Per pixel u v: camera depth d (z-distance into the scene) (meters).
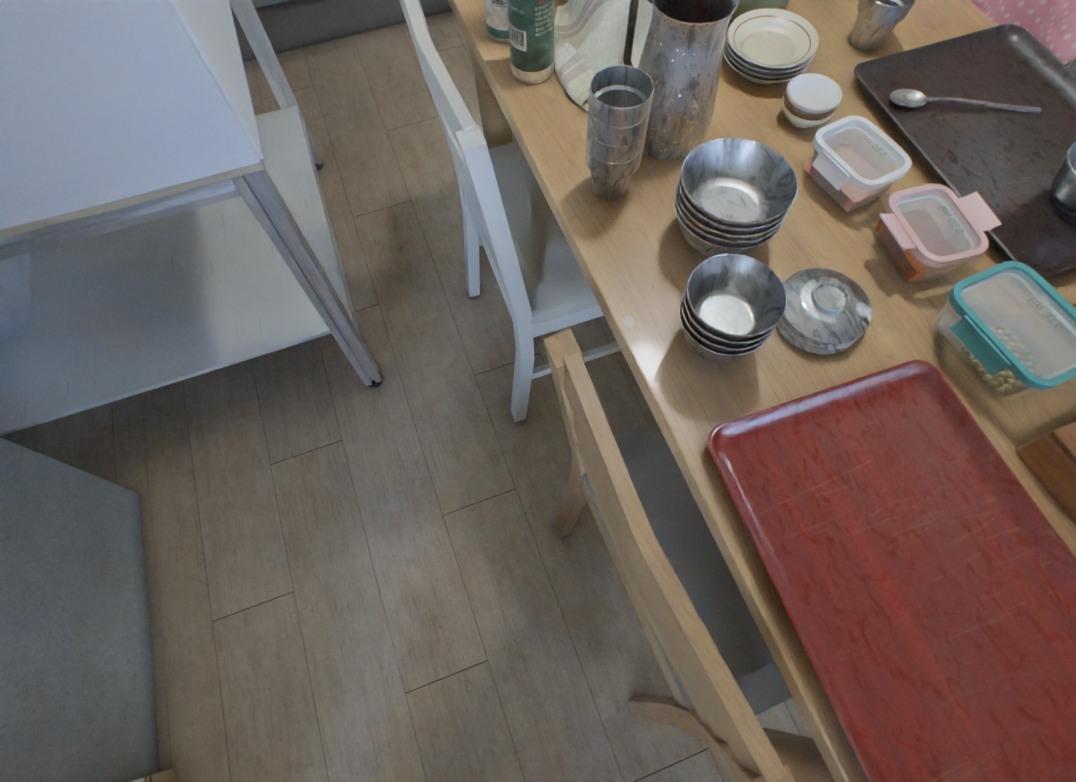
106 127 0.711
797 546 0.601
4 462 1.033
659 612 0.507
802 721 1.173
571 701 1.193
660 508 0.890
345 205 1.766
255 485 1.397
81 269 1.389
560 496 1.376
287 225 0.956
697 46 0.696
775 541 0.604
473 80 1.995
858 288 0.707
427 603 1.278
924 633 0.565
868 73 0.896
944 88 0.886
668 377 0.693
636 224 0.792
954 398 0.653
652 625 0.709
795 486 0.628
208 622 1.267
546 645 1.239
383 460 1.420
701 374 0.694
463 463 1.414
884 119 0.870
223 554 1.329
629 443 0.938
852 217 0.792
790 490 0.626
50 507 1.101
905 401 0.668
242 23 1.402
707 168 0.739
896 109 0.869
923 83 0.891
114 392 1.248
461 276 1.647
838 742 0.533
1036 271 0.736
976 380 0.686
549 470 1.404
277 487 1.394
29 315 1.331
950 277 0.748
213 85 0.712
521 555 1.320
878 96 0.880
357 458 1.423
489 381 1.507
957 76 0.896
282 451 1.433
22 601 0.973
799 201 0.805
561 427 1.450
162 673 1.226
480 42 0.959
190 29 0.659
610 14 0.868
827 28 0.961
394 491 1.387
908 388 0.675
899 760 0.521
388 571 1.308
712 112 0.801
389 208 1.758
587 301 1.065
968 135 0.844
